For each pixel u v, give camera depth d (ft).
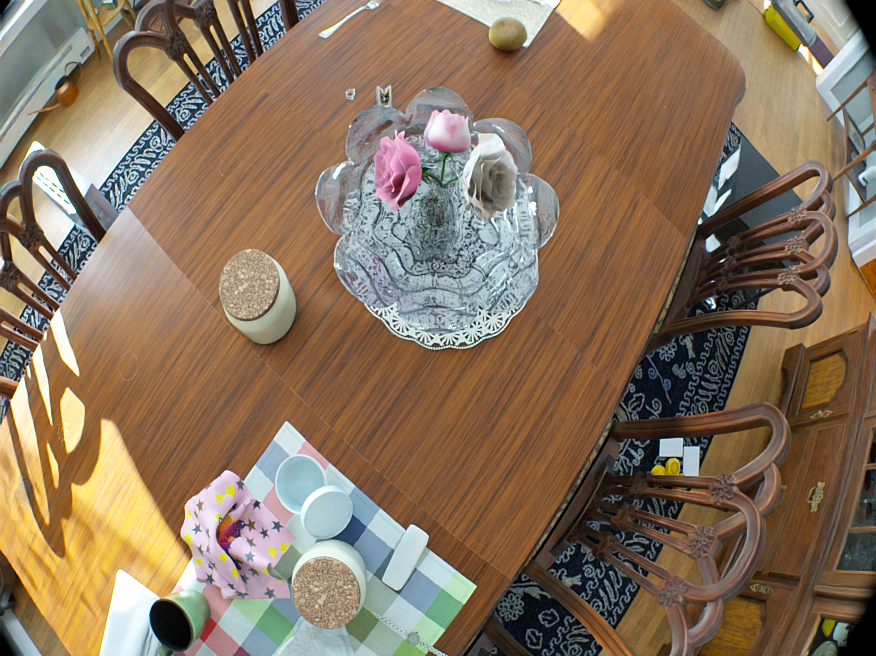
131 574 2.240
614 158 3.214
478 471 2.630
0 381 2.290
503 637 3.083
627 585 4.929
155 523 2.347
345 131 3.032
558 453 2.695
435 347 2.765
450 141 2.094
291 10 3.438
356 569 2.138
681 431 2.992
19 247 5.059
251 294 2.291
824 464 3.833
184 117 5.750
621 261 3.021
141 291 2.652
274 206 2.865
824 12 8.878
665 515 5.167
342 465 2.565
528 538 2.566
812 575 3.076
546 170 3.115
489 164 1.979
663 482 2.922
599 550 3.028
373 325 2.758
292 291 2.610
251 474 2.493
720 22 7.728
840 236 6.788
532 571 3.440
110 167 5.495
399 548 2.465
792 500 4.154
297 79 3.105
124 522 2.314
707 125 3.461
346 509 2.439
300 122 3.021
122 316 2.602
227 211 2.828
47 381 2.426
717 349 5.752
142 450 2.437
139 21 2.343
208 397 2.563
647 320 2.946
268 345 2.670
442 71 3.229
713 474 5.360
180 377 2.568
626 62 3.494
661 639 4.790
